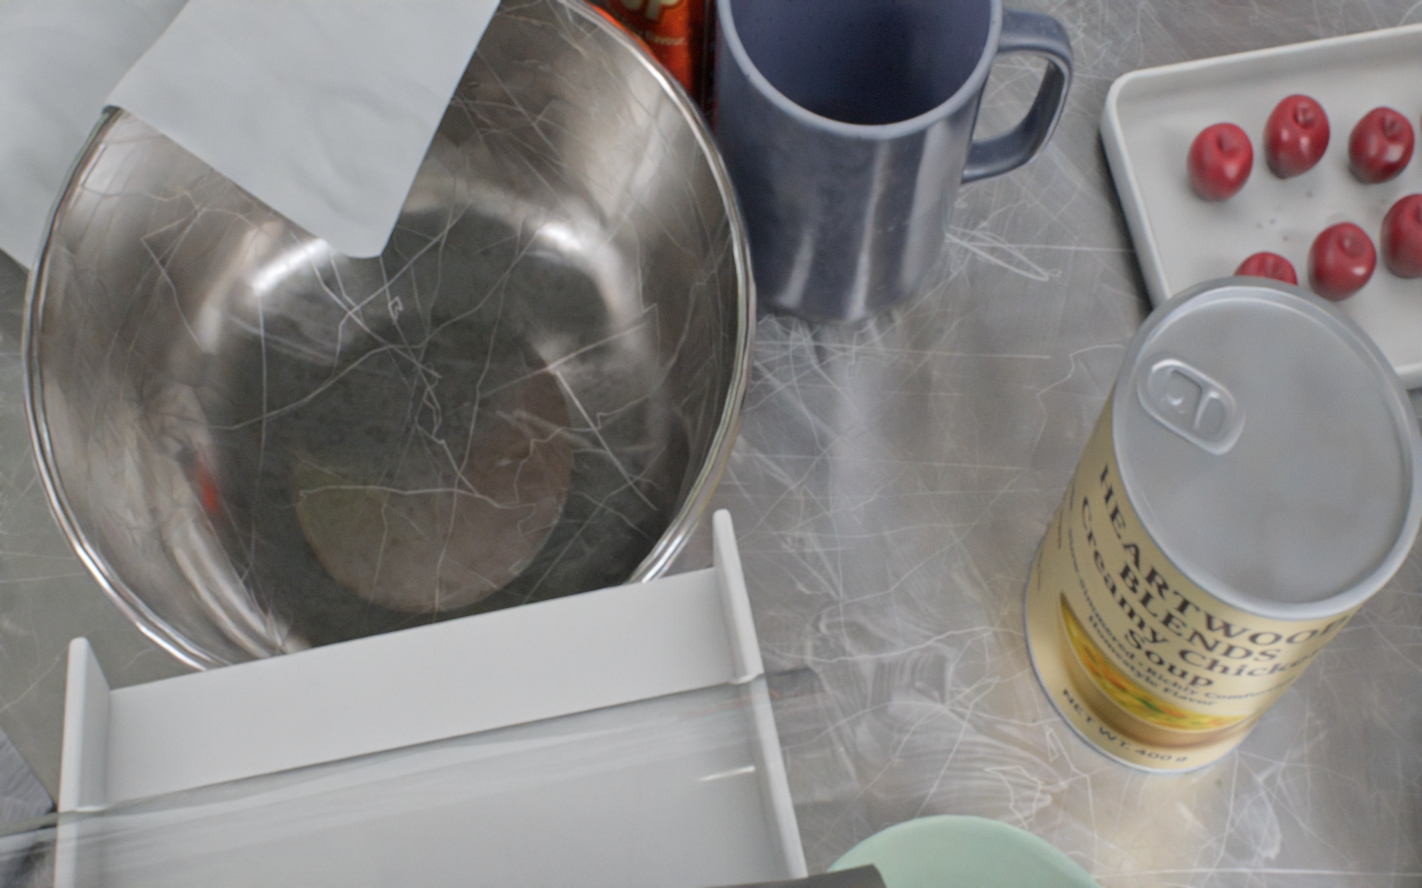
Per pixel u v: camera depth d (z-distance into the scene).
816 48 0.539
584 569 0.493
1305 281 0.553
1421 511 0.402
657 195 0.494
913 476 0.520
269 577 0.487
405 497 0.506
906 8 0.515
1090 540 0.432
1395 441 0.413
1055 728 0.490
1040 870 0.425
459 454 0.513
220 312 0.509
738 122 0.470
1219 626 0.402
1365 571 0.399
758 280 0.519
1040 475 0.523
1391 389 0.415
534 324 0.530
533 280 0.532
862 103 0.556
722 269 0.463
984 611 0.504
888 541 0.511
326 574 0.494
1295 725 0.495
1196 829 0.481
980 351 0.539
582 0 0.478
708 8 0.507
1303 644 0.408
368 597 0.493
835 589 0.504
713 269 0.470
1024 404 0.532
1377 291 0.553
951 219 0.558
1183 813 0.483
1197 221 0.560
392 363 0.524
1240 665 0.416
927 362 0.536
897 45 0.529
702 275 0.479
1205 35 0.595
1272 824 0.483
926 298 0.546
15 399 0.513
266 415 0.510
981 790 0.482
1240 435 0.412
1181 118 0.576
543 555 0.500
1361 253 0.533
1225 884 0.475
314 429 0.513
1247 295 0.426
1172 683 0.435
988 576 0.508
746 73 0.450
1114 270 0.554
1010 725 0.490
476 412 0.519
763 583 0.503
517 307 0.531
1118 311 0.548
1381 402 0.417
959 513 0.516
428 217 0.534
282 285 0.521
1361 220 0.564
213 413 0.502
